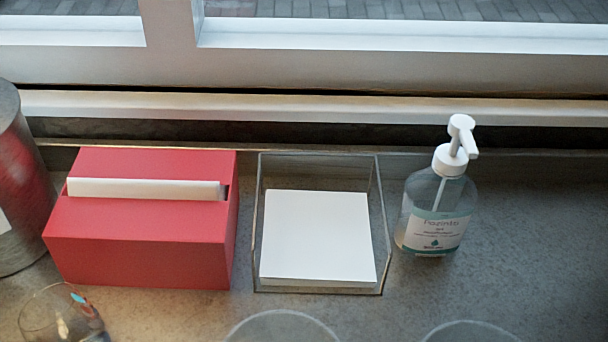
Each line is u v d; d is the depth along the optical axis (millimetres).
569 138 675
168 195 526
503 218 615
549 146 686
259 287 544
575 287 542
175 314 524
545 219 613
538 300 532
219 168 561
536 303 529
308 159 644
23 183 518
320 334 507
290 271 543
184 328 512
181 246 494
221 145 644
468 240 591
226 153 579
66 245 501
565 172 645
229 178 550
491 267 563
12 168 499
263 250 563
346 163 647
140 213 514
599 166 636
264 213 606
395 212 623
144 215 512
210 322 517
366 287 543
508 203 632
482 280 551
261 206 628
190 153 579
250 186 657
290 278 538
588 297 533
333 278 536
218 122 678
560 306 526
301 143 697
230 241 542
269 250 563
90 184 527
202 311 526
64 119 684
